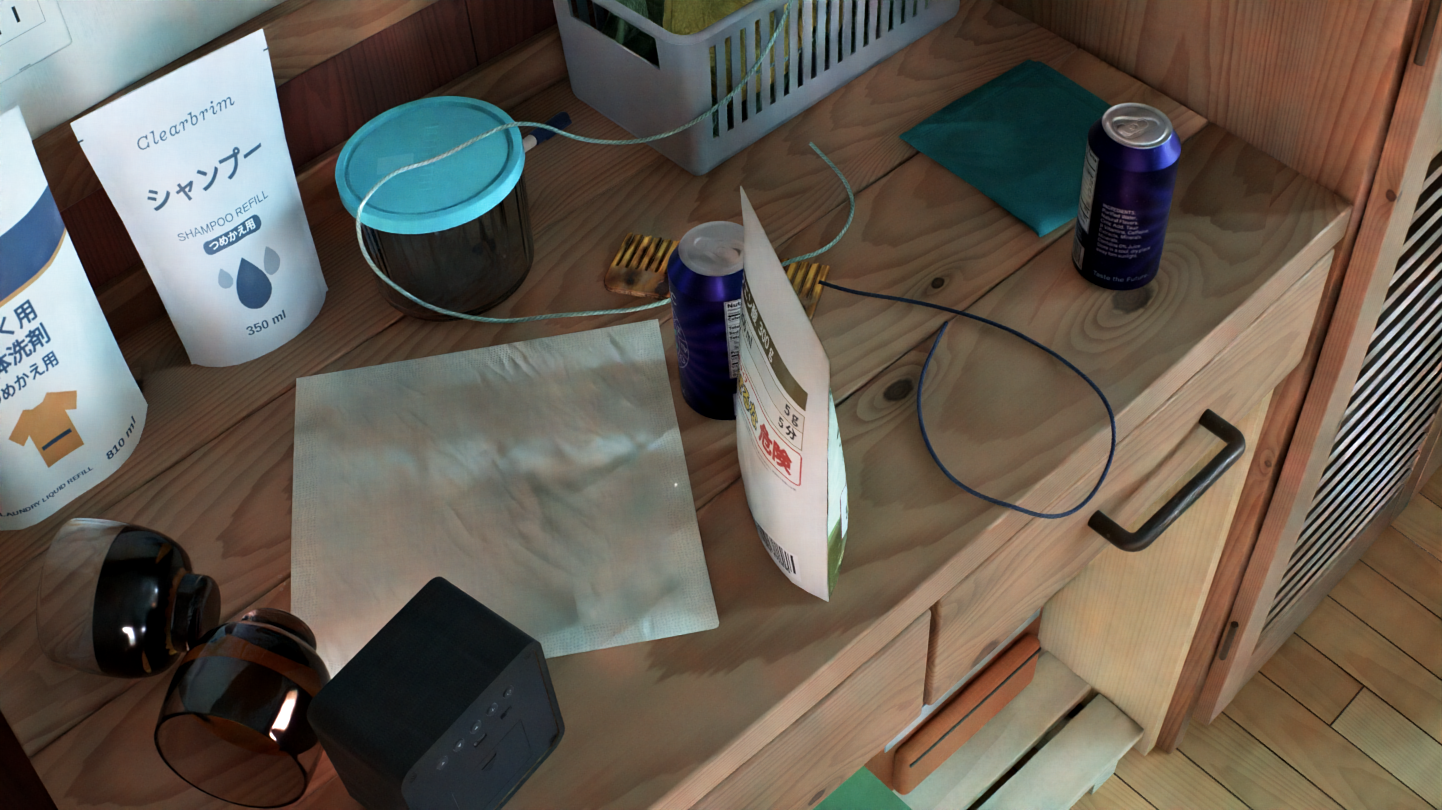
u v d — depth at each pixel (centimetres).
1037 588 98.3
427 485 91.2
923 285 100.0
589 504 89.6
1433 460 171.4
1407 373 135.8
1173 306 97.4
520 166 95.6
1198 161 106.9
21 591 87.7
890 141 110.1
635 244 103.7
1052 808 156.0
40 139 89.9
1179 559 140.1
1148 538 96.5
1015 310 98.0
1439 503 184.3
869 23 111.7
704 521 88.4
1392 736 163.2
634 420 93.7
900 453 90.8
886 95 113.7
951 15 119.0
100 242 97.2
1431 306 128.2
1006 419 92.0
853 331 97.7
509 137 97.5
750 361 78.8
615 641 83.1
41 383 85.7
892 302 99.2
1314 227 101.7
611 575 86.1
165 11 92.0
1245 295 97.7
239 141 90.0
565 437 93.1
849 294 99.9
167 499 91.9
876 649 85.0
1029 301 98.5
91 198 94.8
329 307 102.3
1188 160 107.0
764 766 83.1
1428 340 134.2
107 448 91.8
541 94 116.5
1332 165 103.2
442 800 71.4
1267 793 160.2
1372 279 107.7
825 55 113.4
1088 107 110.9
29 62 86.3
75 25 87.9
